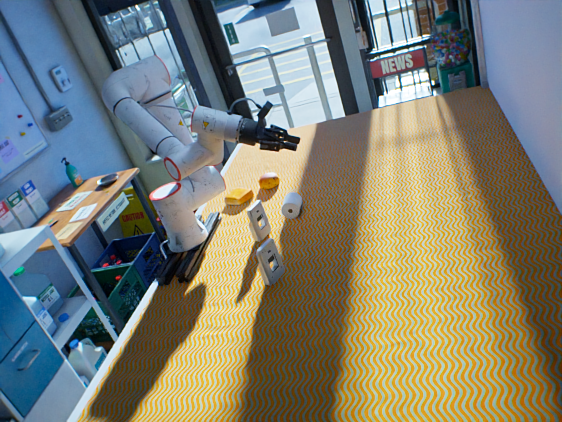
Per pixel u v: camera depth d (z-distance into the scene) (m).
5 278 1.834
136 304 2.879
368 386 1.085
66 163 3.008
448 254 1.392
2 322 1.789
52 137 3.116
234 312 1.449
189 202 1.733
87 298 2.441
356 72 3.295
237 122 1.410
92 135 3.497
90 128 3.490
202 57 3.400
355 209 1.755
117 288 2.736
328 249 1.588
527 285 1.205
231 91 3.664
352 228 1.654
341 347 1.207
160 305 1.593
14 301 1.854
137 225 3.537
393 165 1.963
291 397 1.120
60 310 2.416
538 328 1.086
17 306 1.863
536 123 1.506
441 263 1.368
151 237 3.147
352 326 1.258
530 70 1.460
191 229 1.754
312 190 1.981
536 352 1.035
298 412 1.080
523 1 1.394
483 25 2.207
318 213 1.807
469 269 1.314
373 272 1.421
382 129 2.312
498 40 1.899
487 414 0.949
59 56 3.313
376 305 1.299
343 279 1.433
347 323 1.273
